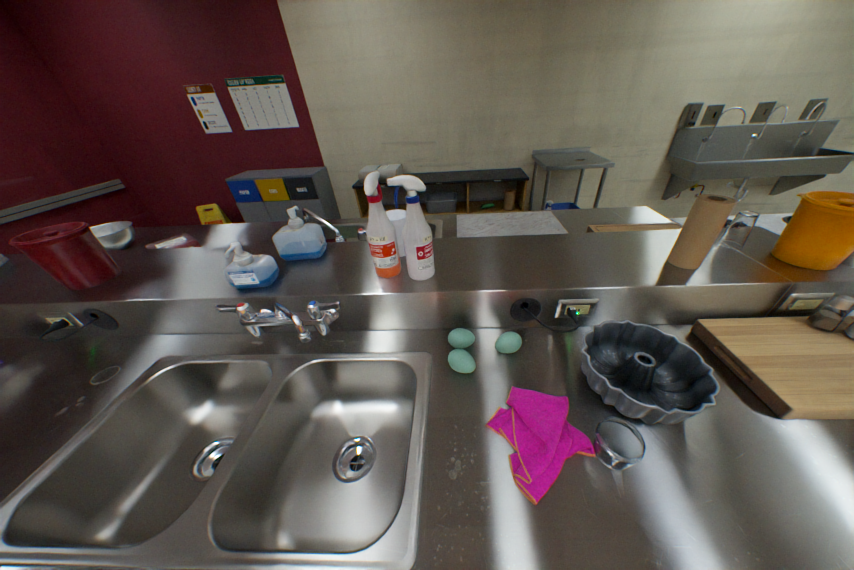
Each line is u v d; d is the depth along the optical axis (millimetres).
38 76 2613
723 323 775
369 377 829
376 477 714
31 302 862
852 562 420
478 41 2488
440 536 469
